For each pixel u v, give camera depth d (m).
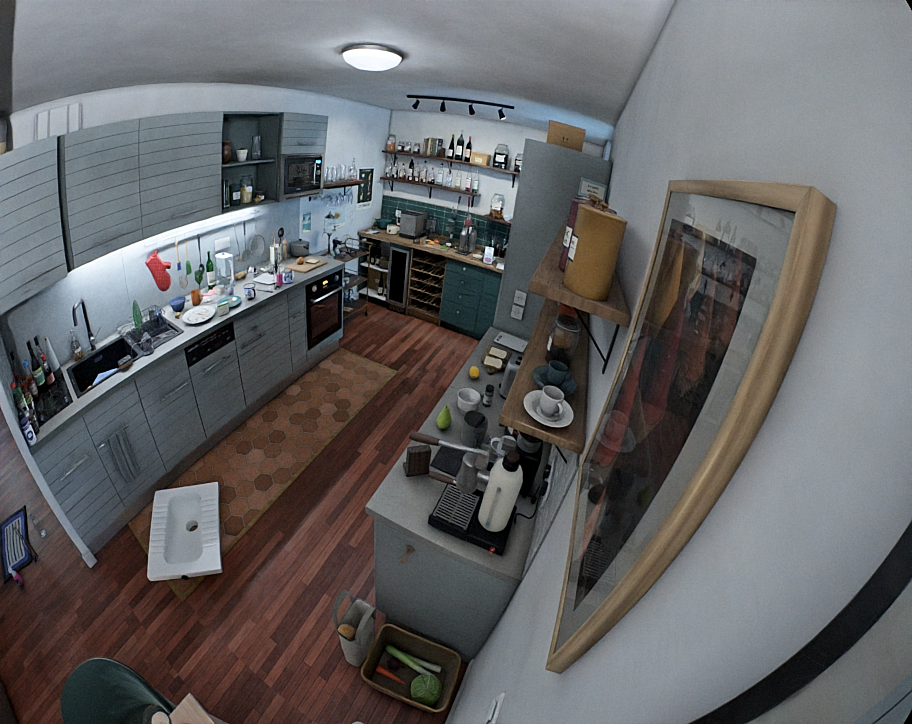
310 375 3.339
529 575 0.943
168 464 1.856
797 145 0.126
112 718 0.431
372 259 4.737
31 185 0.667
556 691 0.326
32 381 0.987
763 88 0.162
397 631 1.434
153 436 1.705
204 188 1.933
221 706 0.987
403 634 1.428
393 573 1.342
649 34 0.664
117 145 1.170
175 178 1.674
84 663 0.431
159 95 1.467
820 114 0.092
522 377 1.014
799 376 0.125
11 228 0.613
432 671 1.429
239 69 1.622
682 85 0.431
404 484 1.327
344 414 2.973
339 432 2.785
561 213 2.110
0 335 0.756
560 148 1.948
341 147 3.618
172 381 1.805
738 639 0.105
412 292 4.719
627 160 1.159
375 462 2.596
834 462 0.082
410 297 4.618
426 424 1.635
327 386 3.247
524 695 0.437
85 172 1.026
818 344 0.110
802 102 0.109
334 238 3.953
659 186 0.578
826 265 0.105
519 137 3.791
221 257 2.411
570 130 2.032
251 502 2.056
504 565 1.089
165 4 0.522
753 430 0.160
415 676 1.395
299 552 1.863
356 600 1.334
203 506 1.699
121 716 0.476
